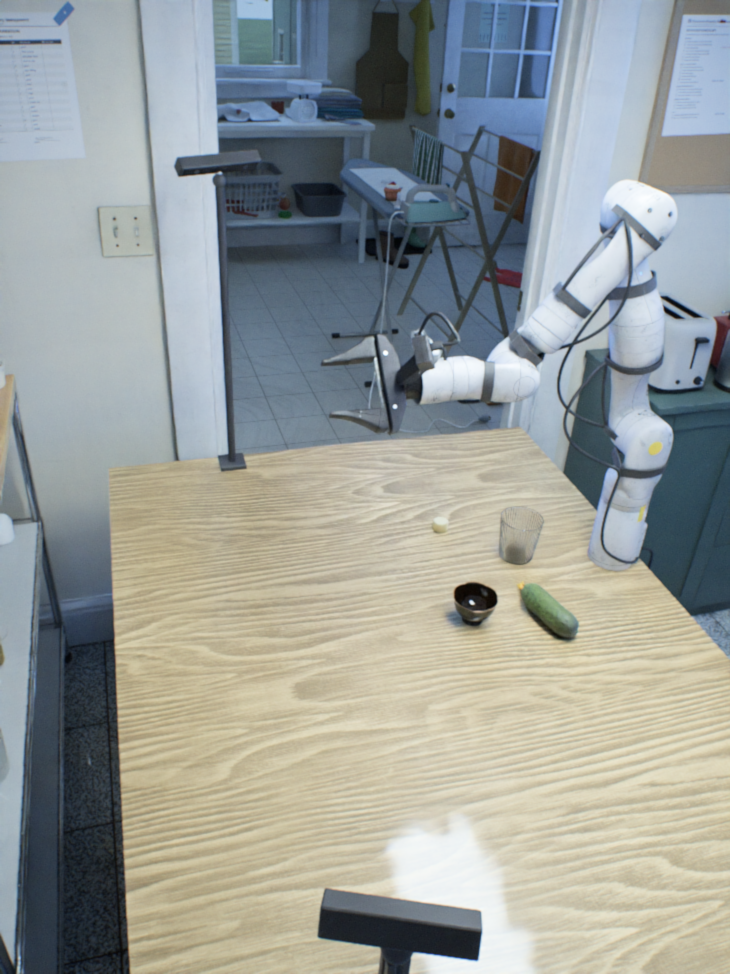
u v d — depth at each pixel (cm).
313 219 539.2
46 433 204.4
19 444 194.8
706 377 223.7
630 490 152.8
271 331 450.3
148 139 175.4
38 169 172.2
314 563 160.8
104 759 206.3
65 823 190.3
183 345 200.5
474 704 131.7
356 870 106.3
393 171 402.5
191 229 186.3
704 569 248.1
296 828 111.2
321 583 155.7
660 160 211.8
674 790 119.0
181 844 108.2
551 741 125.9
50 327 190.7
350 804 114.8
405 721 128.1
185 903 101.4
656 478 152.7
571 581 159.7
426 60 541.4
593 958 97.7
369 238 604.9
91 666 233.2
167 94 170.0
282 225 582.9
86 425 206.4
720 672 140.1
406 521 174.4
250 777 117.9
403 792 116.9
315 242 596.3
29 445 204.8
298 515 174.5
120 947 166.8
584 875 107.0
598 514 161.0
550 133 206.8
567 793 117.9
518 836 111.6
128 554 160.4
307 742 123.7
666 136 208.6
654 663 141.4
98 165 175.2
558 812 115.1
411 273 547.2
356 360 130.0
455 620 148.6
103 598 235.5
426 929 60.5
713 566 248.1
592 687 135.9
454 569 161.2
